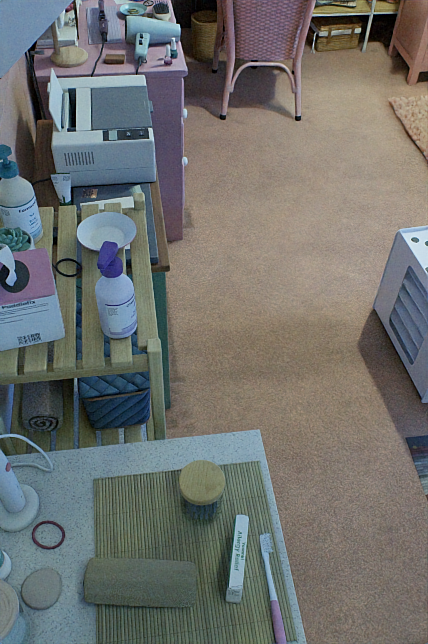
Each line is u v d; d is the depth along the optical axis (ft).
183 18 13.297
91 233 3.885
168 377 6.594
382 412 7.077
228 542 3.122
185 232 9.043
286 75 12.191
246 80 12.022
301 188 9.802
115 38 7.418
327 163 10.267
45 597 2.924
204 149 10.448
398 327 7.563
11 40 3.461
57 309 3.185
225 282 8.388
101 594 2.783
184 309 8.046
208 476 3.028
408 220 9.345
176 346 7.639
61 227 3.961
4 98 5.440
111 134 5.757
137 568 2.825
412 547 6.057
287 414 7.029
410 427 6.955
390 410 7.098
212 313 8.012
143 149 5.775
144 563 2.860
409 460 6.682
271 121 11.074
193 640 2.821
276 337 7.772
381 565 5.935
